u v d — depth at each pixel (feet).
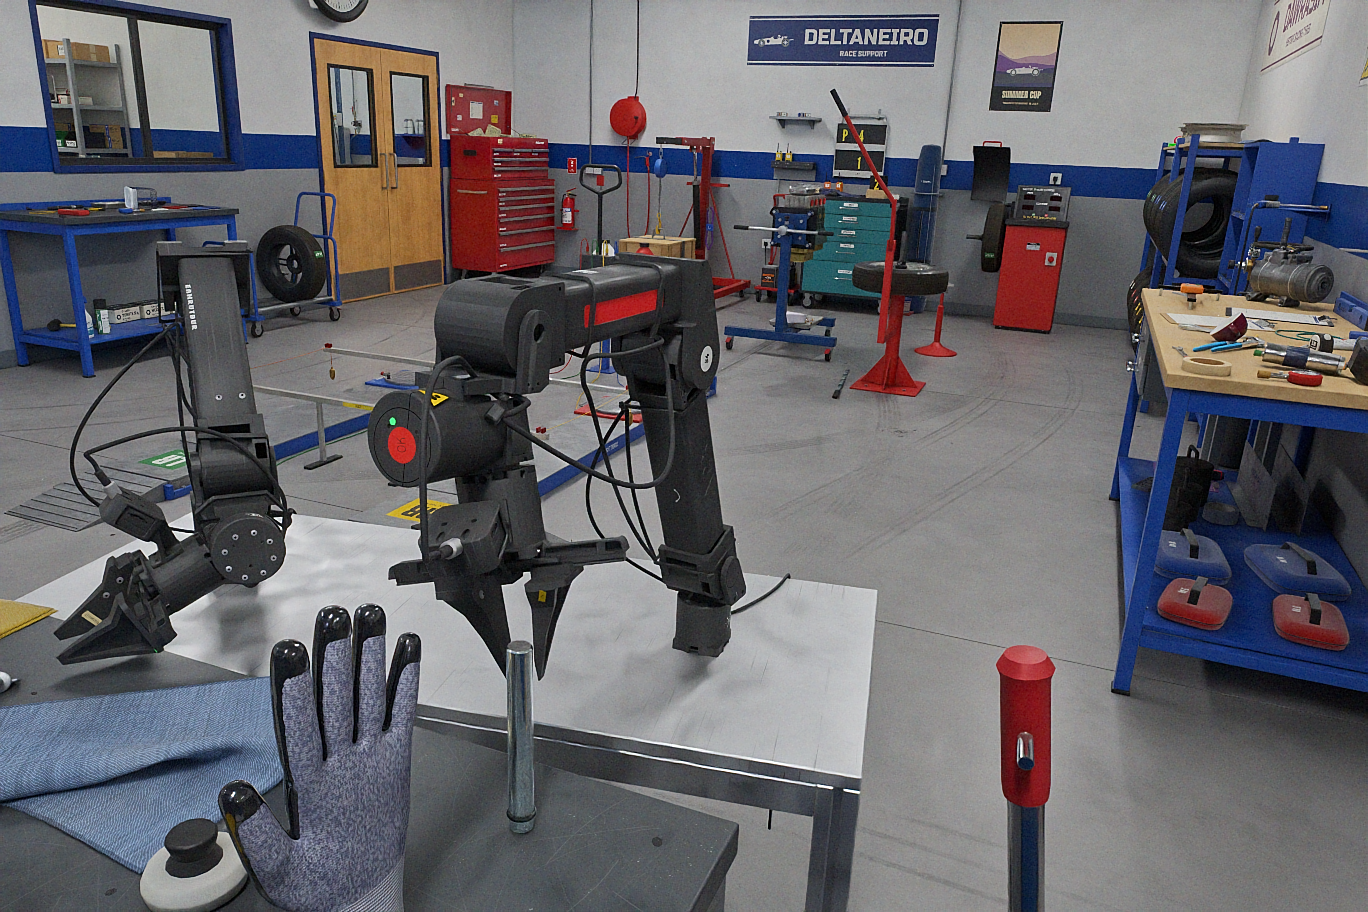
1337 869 6.717
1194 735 8.221
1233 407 7.845
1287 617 8.575
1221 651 8.387
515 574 2.297
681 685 3.338
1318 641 8.331
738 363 21.478
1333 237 13.299
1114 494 13.776
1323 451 12.046
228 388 3.159
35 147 18.440
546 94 32.387
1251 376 7.900
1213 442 13.557
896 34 27.788
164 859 2.162
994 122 27.439
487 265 30.380
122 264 20.471
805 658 3.547
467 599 2.228
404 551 4.313
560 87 32.132
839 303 30.348
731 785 3.008
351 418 15.410
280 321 24.054
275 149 23.777
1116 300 27.468
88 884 2.180
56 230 17.370
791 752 2.994
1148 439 16.898
